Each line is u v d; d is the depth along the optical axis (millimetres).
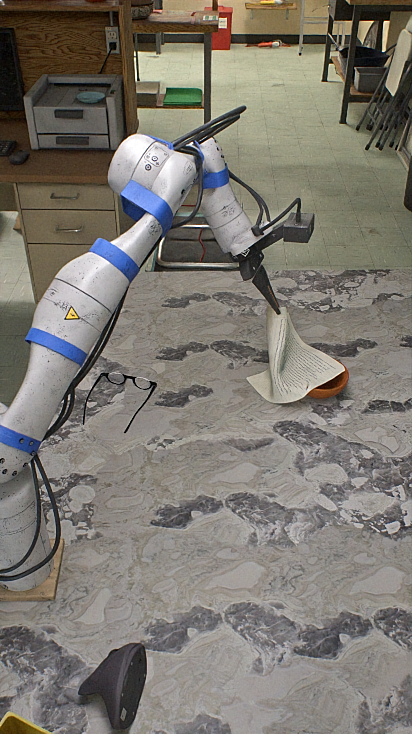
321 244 3636
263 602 1016
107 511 1157
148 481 1213
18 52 2853
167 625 985
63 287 855
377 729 867
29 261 2741
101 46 2829
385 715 882
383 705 892
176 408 1375
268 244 1243
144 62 6898
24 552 966
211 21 4334
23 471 935
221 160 1186
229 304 1696
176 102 4693
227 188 1206
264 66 6769
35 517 952
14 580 997
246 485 1206
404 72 4517
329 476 1223
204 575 1054
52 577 1035
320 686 912
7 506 900
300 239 1195
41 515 973
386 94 4991
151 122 5322
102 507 1164
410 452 1273
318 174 4446
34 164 2570
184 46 7491
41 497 1182
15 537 940
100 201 2570
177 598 1021
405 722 874
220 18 7130
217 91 6037
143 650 917
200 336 1582
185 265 3037
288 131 5149
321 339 1573
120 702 844
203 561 1075
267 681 918
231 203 1216
